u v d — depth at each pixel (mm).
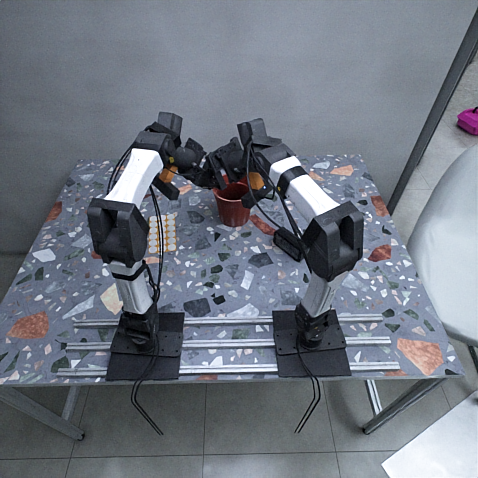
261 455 1456
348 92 1455
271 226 1269
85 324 977
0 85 1411
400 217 2455
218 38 1287
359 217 601
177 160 845
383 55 1342
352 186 1426
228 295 1062
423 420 1541
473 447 1463
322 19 1244
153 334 848
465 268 1419
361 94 1463
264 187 851
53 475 1418
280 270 1127
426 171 2831
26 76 1384
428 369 895
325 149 1675
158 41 1292
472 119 3157
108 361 922
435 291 1321
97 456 1462
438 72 1396
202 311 1024
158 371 876
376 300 1043
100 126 1561
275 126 1574
